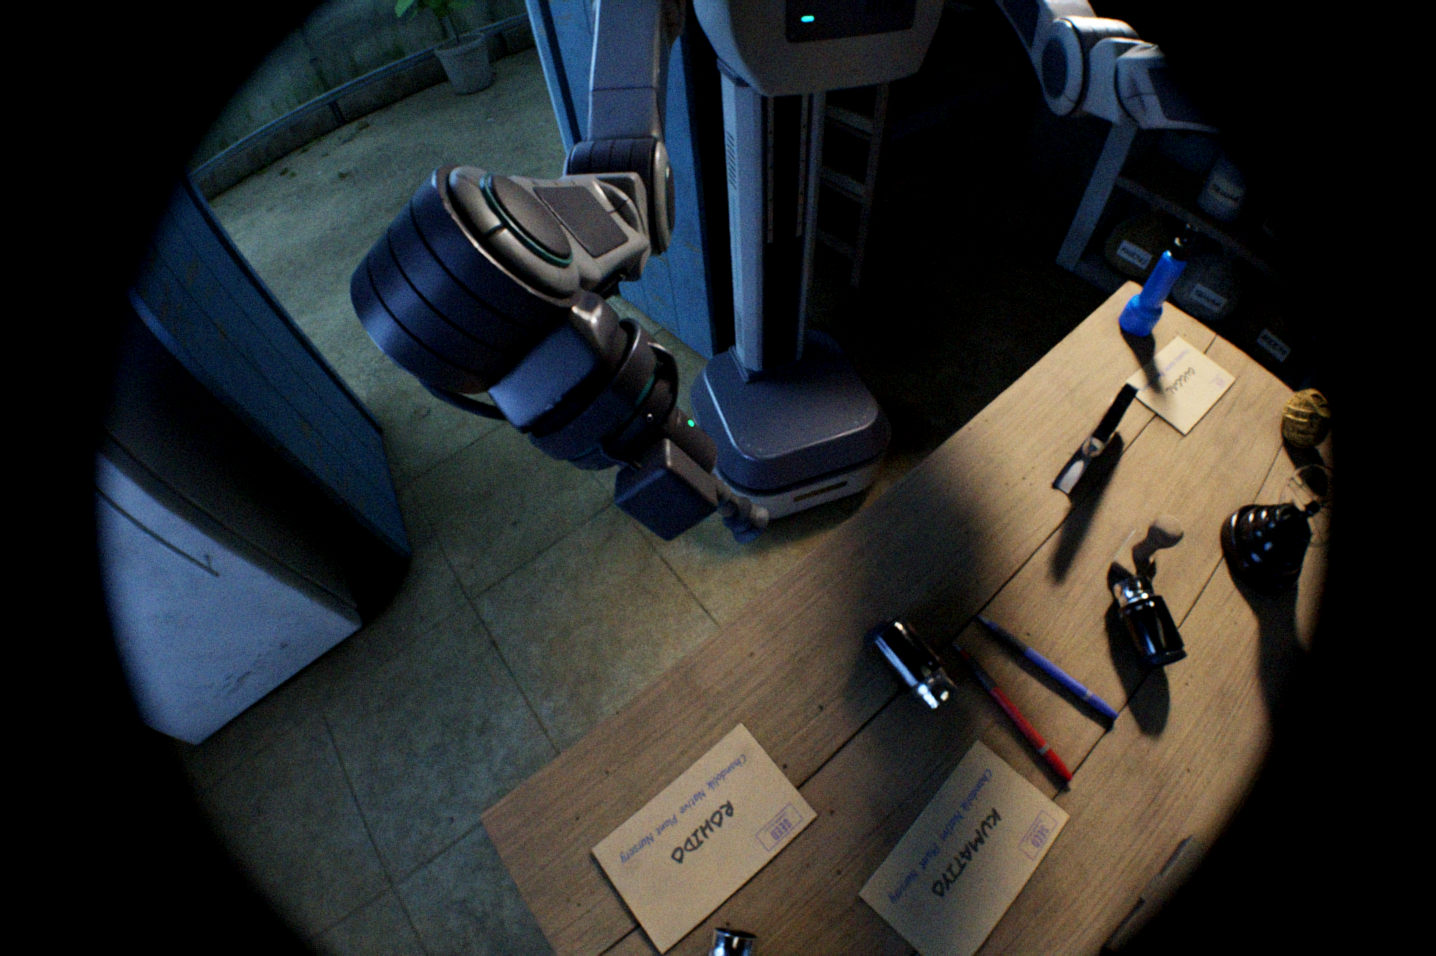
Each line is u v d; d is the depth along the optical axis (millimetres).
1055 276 1836
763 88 616
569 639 1261
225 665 1043
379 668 1249
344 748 1148
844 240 1769
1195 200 1421
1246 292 1592
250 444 1248
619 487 231
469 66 3102
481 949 924
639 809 404
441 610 1322
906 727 422
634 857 384
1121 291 681
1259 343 1428
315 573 1183
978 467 548
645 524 236
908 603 477
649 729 437
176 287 778
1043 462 545
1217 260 1481
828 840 383
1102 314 658
